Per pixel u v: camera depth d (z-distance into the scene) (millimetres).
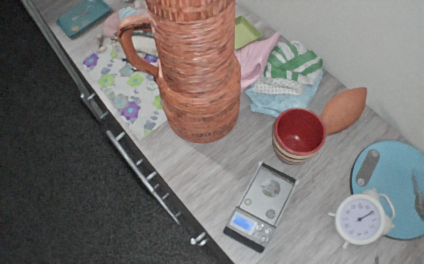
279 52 626
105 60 705
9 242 1295
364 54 562
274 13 709
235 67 501
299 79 581
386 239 491
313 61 587
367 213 472
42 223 1337
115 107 643
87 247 1283
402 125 584
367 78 594
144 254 1264
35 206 1377
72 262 1252
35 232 1317
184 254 1259
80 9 795
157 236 1299
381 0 456
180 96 478
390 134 584
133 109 638
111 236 1304
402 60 494
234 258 495
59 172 1456
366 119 603
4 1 2153
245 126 609
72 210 1364
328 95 633
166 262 1246
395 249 481
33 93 1694
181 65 406
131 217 1342
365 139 582
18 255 1267
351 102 546
